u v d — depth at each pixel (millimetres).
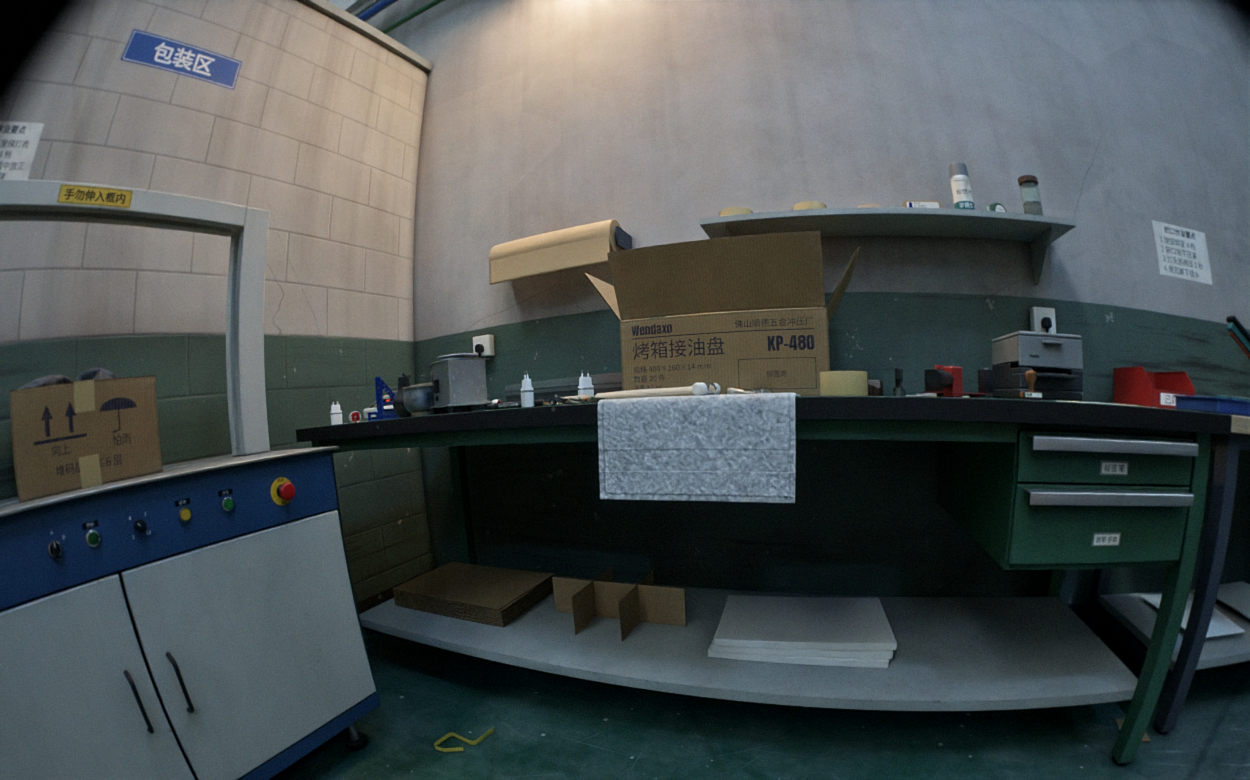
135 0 418
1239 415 658
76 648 423
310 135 1358
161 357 1005
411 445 1207
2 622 287
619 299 1175
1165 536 667
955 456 1210
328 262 1593
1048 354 1015
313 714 920
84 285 702
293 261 1437
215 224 823
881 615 1269
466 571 1790
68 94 398
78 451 523
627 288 1153
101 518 499
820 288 1027
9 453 537
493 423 1062
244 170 1139
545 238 1642
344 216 1622
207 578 708
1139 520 688
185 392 1103
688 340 1161
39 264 536
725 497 915
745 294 1085
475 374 1146
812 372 1083
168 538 632
